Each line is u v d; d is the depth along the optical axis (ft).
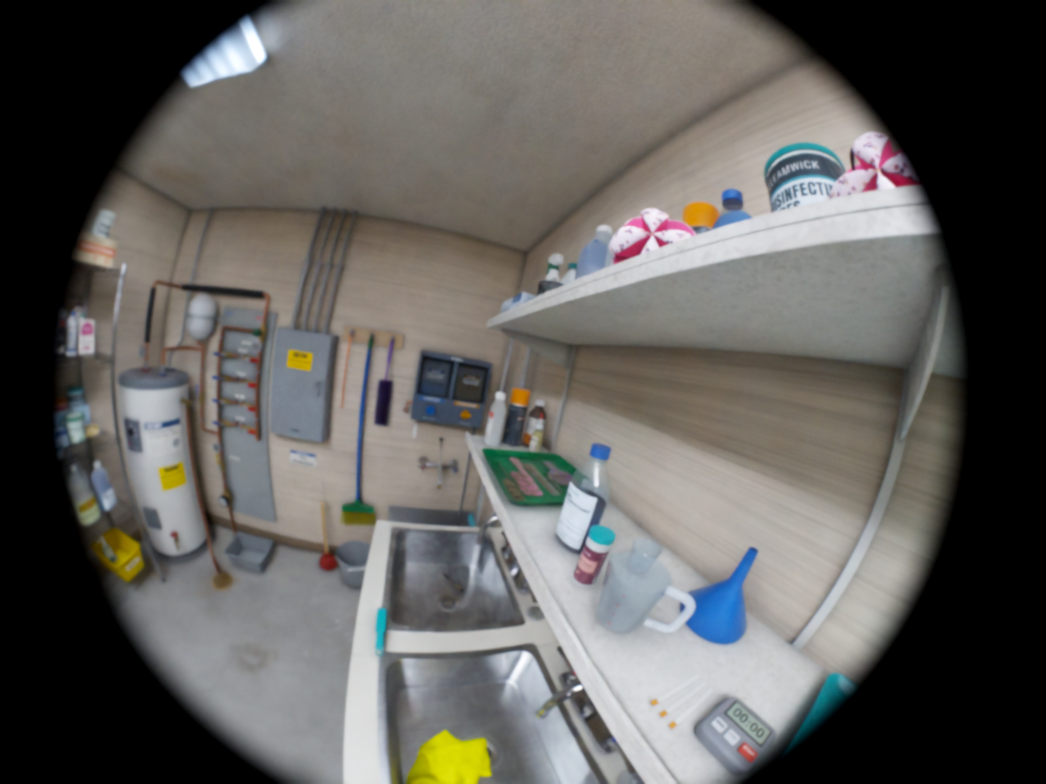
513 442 2.944
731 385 1.202
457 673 1.539
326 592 3.898
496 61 1.161
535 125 1.891
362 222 4.273
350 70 1.092
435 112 1.789
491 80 1.373
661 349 1.758
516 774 0.721
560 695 0.856
